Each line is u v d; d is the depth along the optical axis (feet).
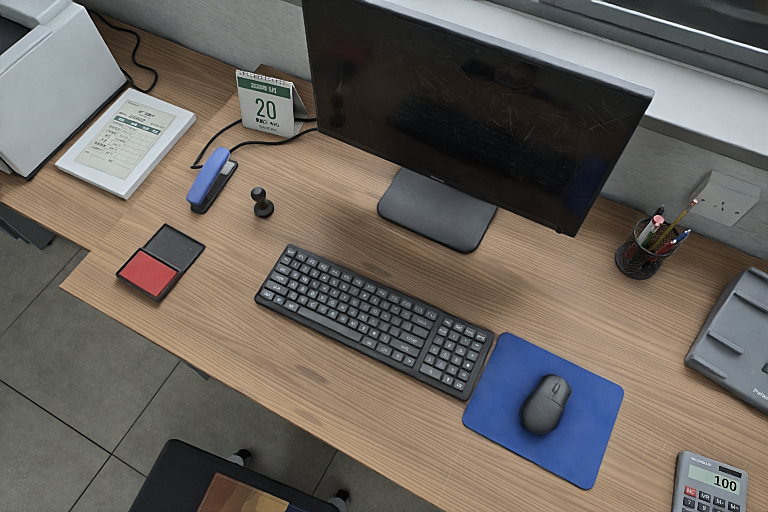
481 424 2.956
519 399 3.016
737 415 2.958
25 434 5.417
